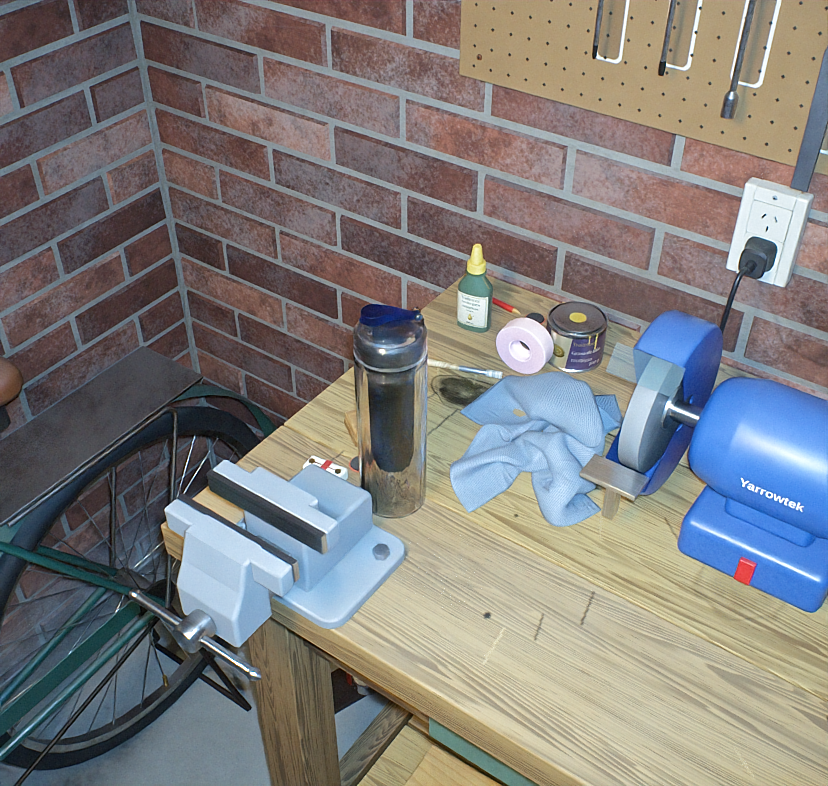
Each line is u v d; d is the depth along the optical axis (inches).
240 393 79.98
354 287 65.01
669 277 50.48
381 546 40.69
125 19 63.47
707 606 39.40
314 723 52.15
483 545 41.86
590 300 54.12
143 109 67.39
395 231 60.47
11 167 60.69
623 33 44.14
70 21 59.92
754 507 38.49
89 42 61.62
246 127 62.91
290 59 58.07
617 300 53.07
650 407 38.40
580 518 42.82
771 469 36.79
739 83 42.29
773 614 39.08
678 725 35.45
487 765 41.71
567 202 51.82
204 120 65.37
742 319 49.52
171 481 61.16
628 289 52.29
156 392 58.76
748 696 36.32
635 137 47.43
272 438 46.94
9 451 55.04
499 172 53.54
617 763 34.36
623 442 39.49
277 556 35.07
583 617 39.02
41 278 65.35
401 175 57.34
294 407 76.48
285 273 68.45
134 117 66.71
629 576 40.56
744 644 38.03
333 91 57.09
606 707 36.01
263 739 73.47
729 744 34.88
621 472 39.42
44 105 60.96
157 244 72.86
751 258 45.09
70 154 63.55
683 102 44.22
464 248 57.58
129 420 56.91
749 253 45.02
